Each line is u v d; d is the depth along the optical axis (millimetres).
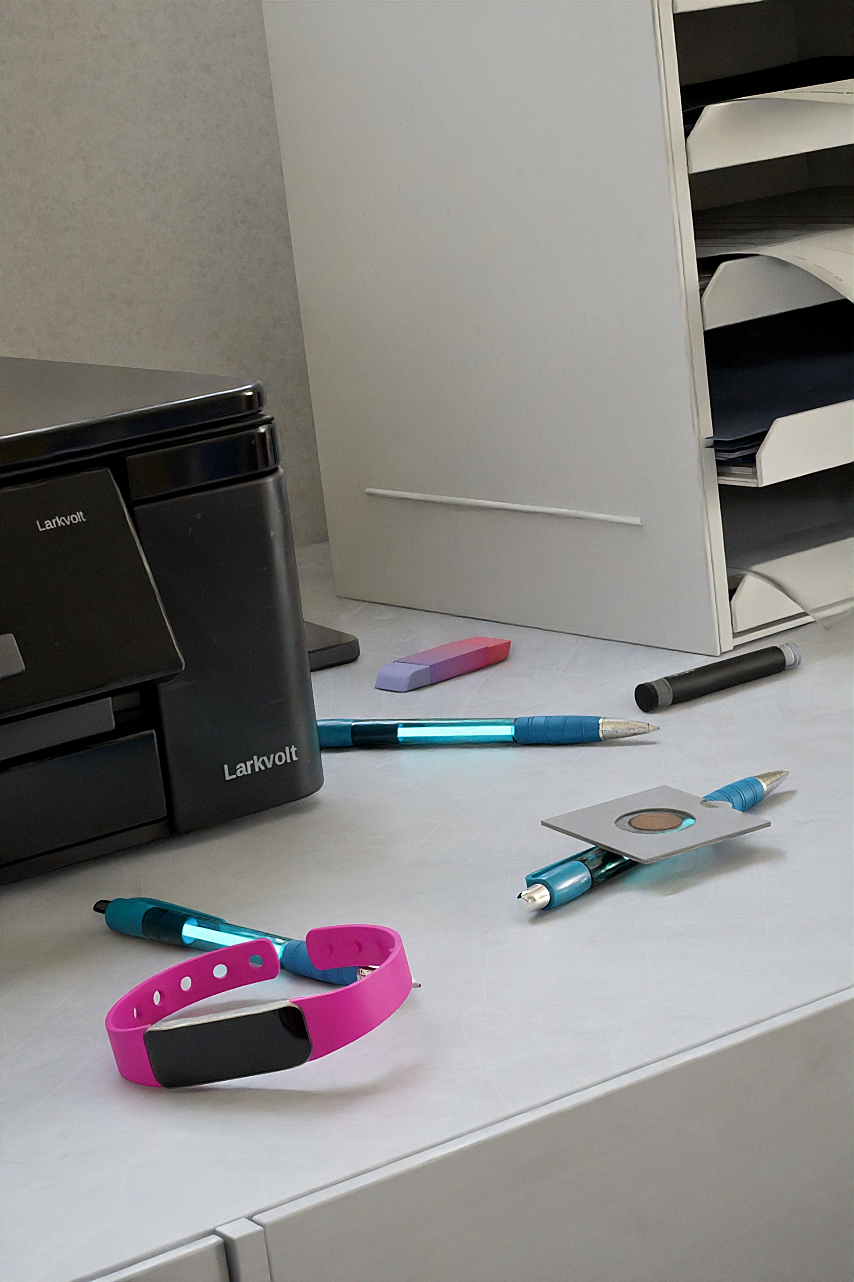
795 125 1167
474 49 1202
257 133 1454
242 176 1452
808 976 809
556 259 1191
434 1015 813
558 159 1177
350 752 1094
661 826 922
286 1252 696
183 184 1434
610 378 1182
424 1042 794
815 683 1113
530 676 1176
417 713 1139
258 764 1007
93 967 887
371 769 1068
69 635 938
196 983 839
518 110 1189
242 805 1006
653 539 1183
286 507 1009
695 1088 762
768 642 1185
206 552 986
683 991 809
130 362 1429
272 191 1462
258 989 851
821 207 1392
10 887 977
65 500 953
